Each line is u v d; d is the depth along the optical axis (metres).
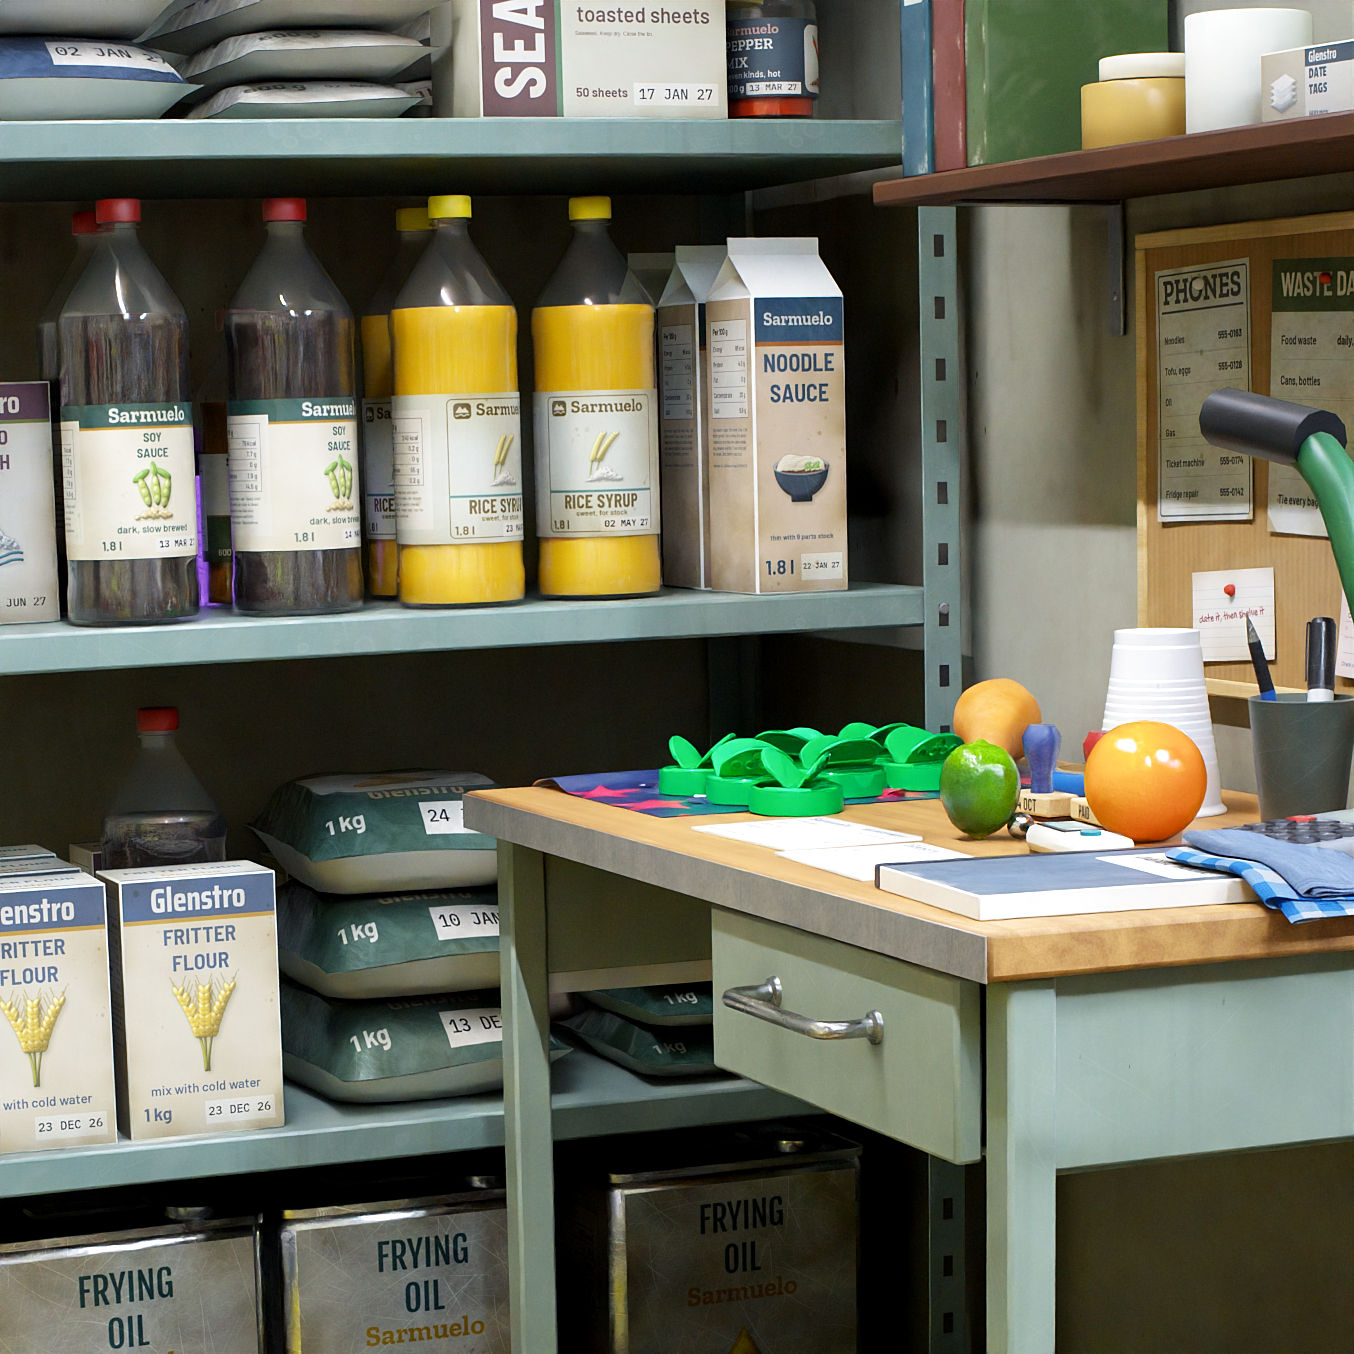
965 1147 1.909
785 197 3.148
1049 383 2.722
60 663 2.599
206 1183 2.898
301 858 2.811
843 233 3.042
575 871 2.626
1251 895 1.921
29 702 3.068
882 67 2.939
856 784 2.477
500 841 2.612
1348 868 1.938
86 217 2.745
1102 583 2.674
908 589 2.839
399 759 3.191
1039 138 2.454
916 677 2.991
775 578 2.809
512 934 2.610
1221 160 2.175
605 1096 2.824
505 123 2.643
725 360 2.814
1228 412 1.732
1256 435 1.707
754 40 2.730
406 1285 2.810
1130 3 2.459
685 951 2.667
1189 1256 2.642
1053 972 1.858
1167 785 2.159
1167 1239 2.671
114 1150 2.677
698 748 3.288
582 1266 2.937
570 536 2.787
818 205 3.084
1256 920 1.895
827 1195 2.930
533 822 2.480
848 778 2.475
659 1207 2.877
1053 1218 1.897
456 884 2.808
